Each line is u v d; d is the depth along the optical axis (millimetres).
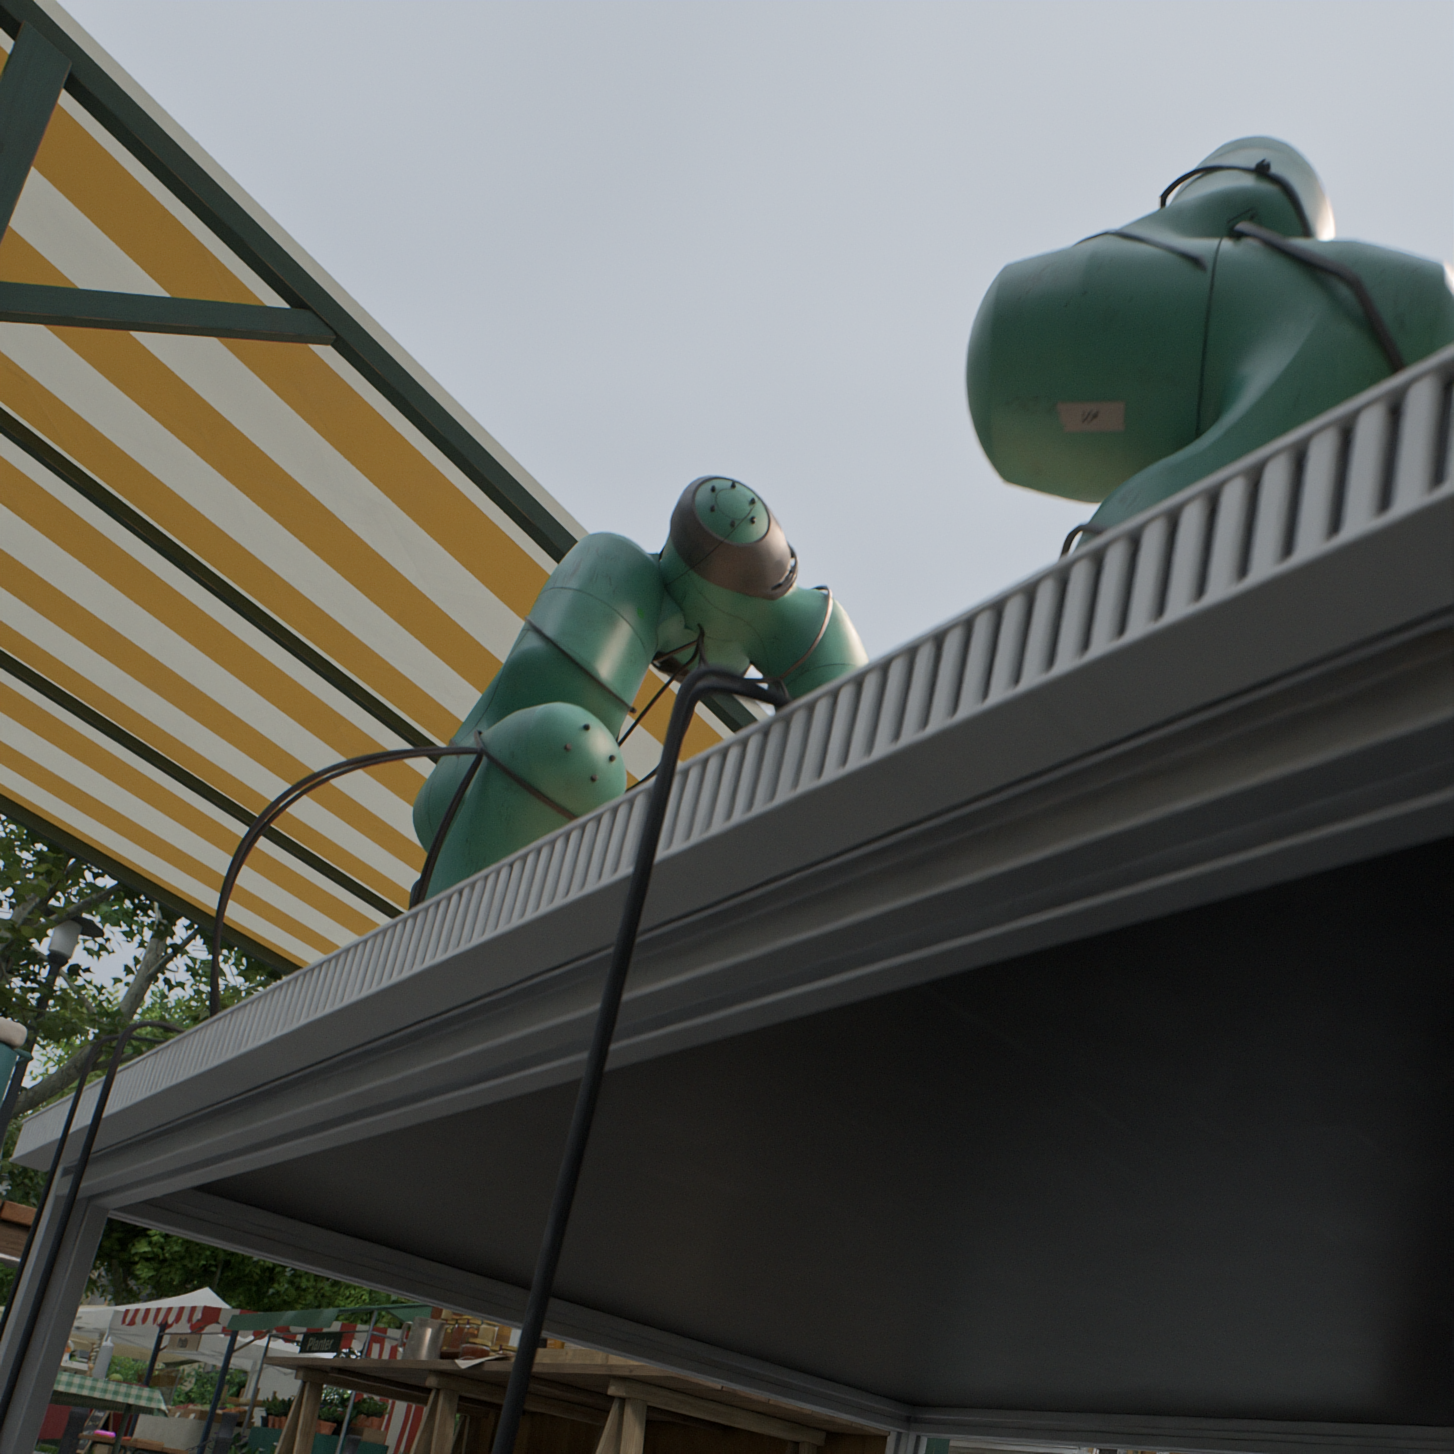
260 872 3964
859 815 423
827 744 421
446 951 598
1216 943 516
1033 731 367
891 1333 1499
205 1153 956
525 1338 366
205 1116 960
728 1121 833
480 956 580
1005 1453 3565
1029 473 654
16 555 2850
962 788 399
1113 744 383
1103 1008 589
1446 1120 651
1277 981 539
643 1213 1115
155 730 3379
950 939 458
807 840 442
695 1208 1069
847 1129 811
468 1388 3684
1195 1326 1208
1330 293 575
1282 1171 762
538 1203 1140
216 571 2772
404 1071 699
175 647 3025
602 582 1132
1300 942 505
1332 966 519
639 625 1156
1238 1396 1547
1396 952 501
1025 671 356
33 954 10497
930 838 444
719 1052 717
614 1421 3065
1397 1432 1560
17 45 1754
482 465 2306
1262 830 374
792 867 462
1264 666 328
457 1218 1255
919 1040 657
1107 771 393
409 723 3099
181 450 2461
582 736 1028
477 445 2298
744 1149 887
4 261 2167
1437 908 467
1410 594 299
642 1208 1098
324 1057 755
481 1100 723
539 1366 3233
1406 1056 588
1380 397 293
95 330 2252
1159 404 607
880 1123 790
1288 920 491
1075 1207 898
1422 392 285
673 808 478
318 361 2210
